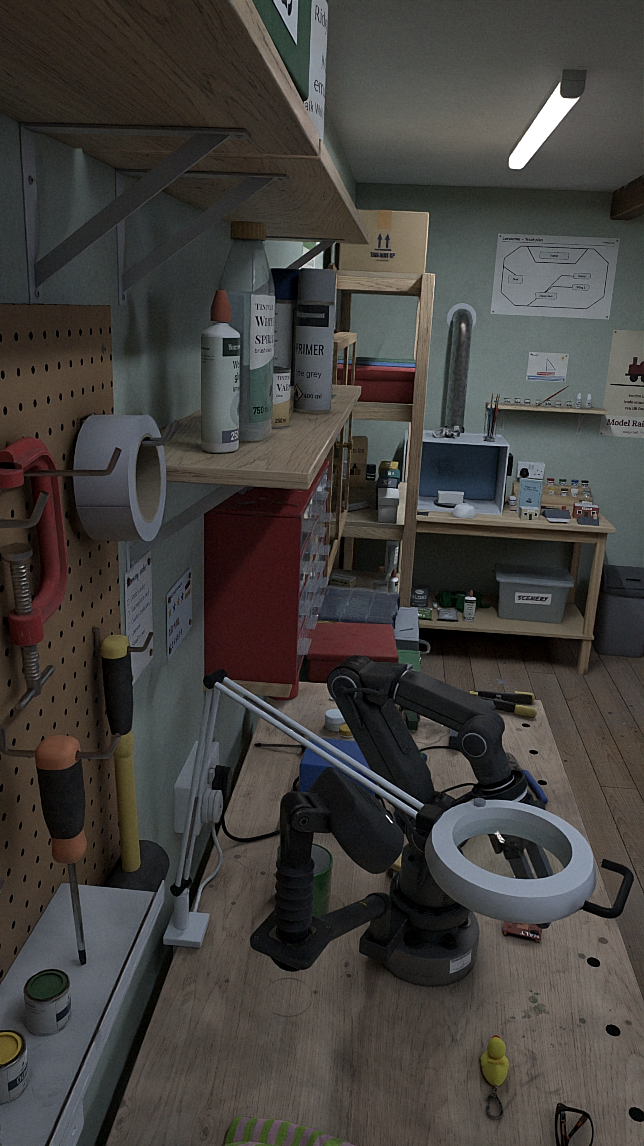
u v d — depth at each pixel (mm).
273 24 475
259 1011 1087
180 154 641
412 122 2883
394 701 1108
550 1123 953
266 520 1346
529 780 1637
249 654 1419
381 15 1843
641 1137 941
